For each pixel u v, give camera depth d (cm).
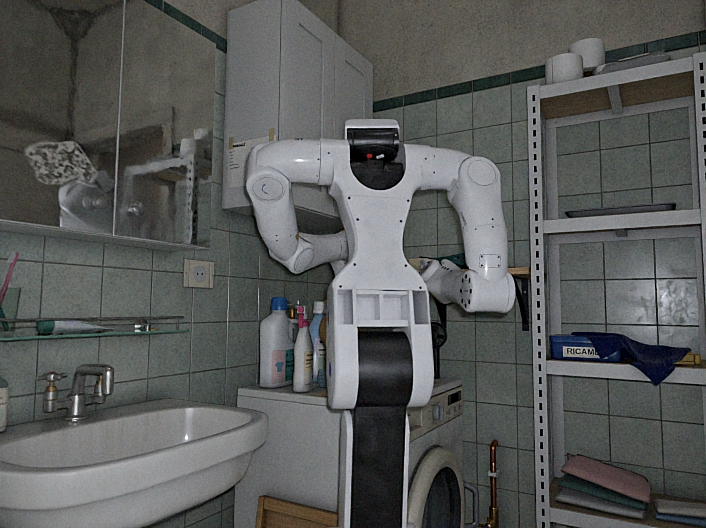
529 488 182.5
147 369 143.4
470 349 196.9
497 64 200.6
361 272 105.9
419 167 113.0
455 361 199.5
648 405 166.5
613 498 145.6
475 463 192.6
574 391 177.7
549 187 187.0
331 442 141.4
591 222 151.8
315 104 177.4
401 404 103.7
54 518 83.2
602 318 175.1
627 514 143.0
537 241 158.8
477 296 104.2
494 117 199.3
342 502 107.5
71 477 81.5
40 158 105.6
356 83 202.8
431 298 206.4
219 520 164.4
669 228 167.2
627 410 169.3
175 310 152.5
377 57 228.2
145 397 142.5
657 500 151.0
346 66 196.5
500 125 197.9
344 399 99.8
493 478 184.7
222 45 173.1
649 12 175.4
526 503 182.6
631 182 173.9
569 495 153.7
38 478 80.1
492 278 105.4
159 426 129.2
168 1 154.7
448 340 201.6
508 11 200.1
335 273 164.7
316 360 171.5
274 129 161.7
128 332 123.7
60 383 122.5
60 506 80.8
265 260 188.4
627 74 150.1
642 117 173.8
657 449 164.3
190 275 157.2
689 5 169.7
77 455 111.7
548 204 186.8
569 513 148.7
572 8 188.2
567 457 167.5
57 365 122.1
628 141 175.4
